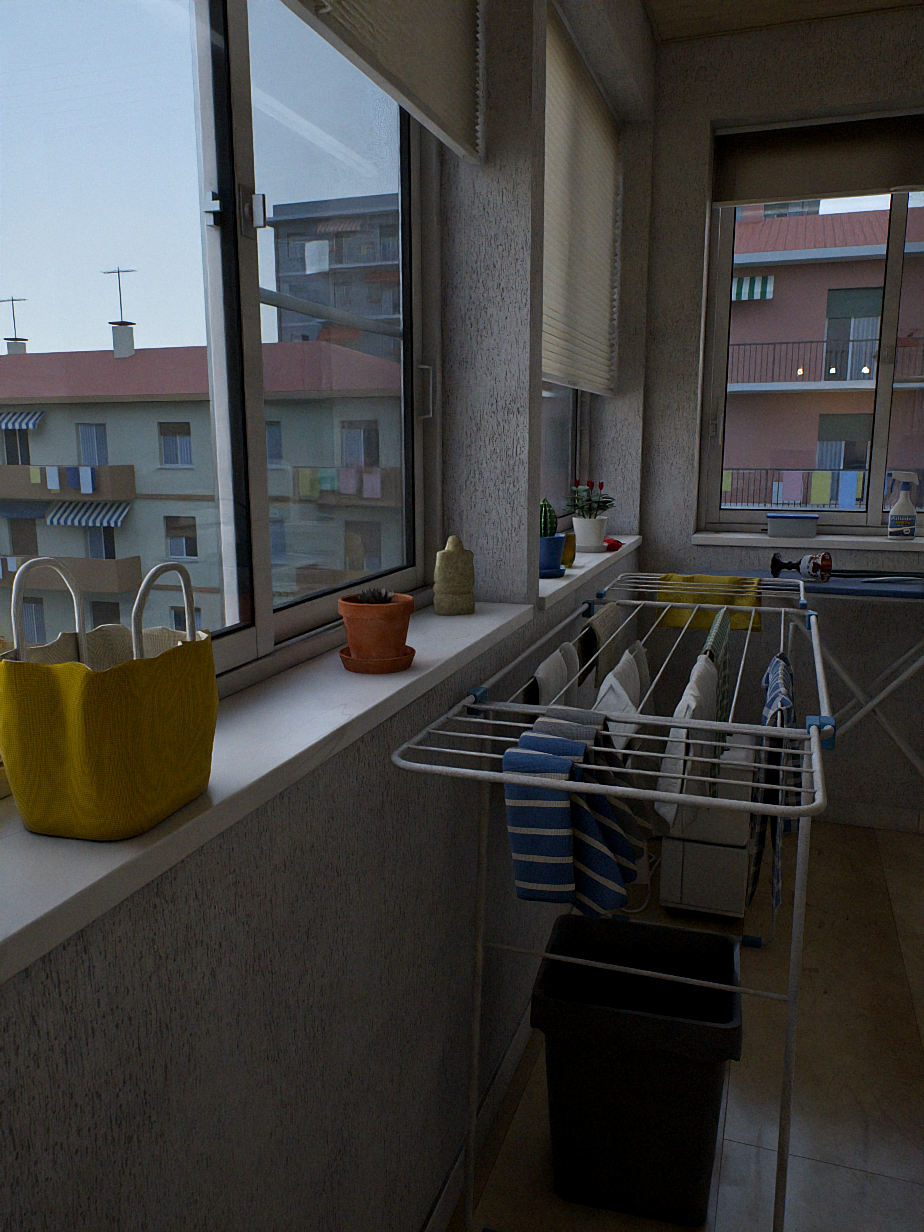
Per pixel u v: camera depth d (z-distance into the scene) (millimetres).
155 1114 808
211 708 861
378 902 1252
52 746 756
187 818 814
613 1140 1593
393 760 1122
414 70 1450
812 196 3050
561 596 2124
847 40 2857
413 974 1397
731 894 2558
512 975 1967
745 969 2377
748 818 2519
